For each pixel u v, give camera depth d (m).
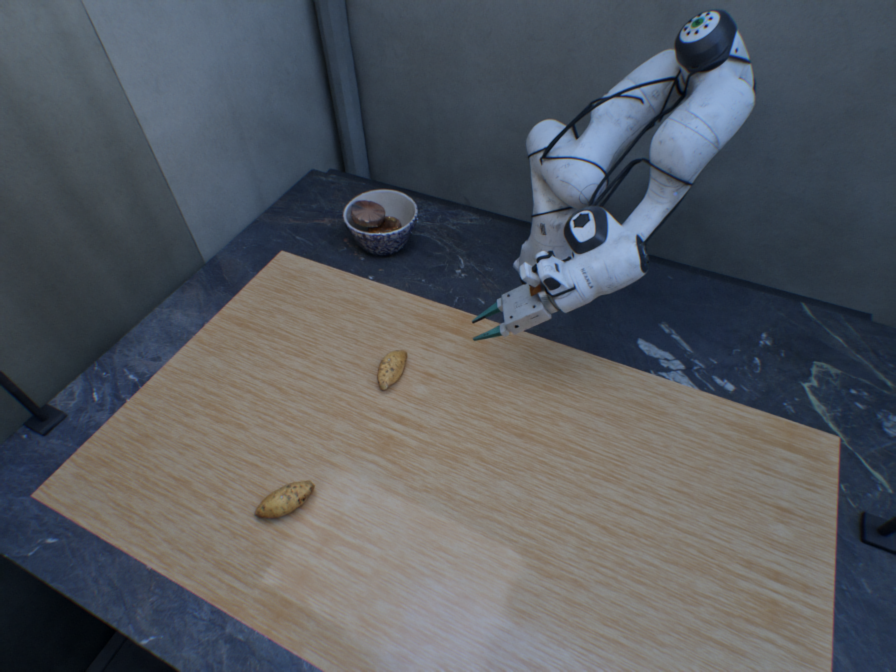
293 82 1.693
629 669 0.881
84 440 1.181
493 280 1.468
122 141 1.255
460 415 1.196
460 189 1.992
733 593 0.950
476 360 1.294
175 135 1.371
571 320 1.369
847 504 1.048
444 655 0.900
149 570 1.001
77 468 1.137
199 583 0.983
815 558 0.985
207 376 1.283
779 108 1.378
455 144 1.867
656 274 1.467
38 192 1.126
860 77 1.266
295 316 1.400
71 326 1.284
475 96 1.712
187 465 1.135
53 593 1.484
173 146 1.376
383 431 1.175
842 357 1.273
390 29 1.679
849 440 1.135
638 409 1.195
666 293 1.421
